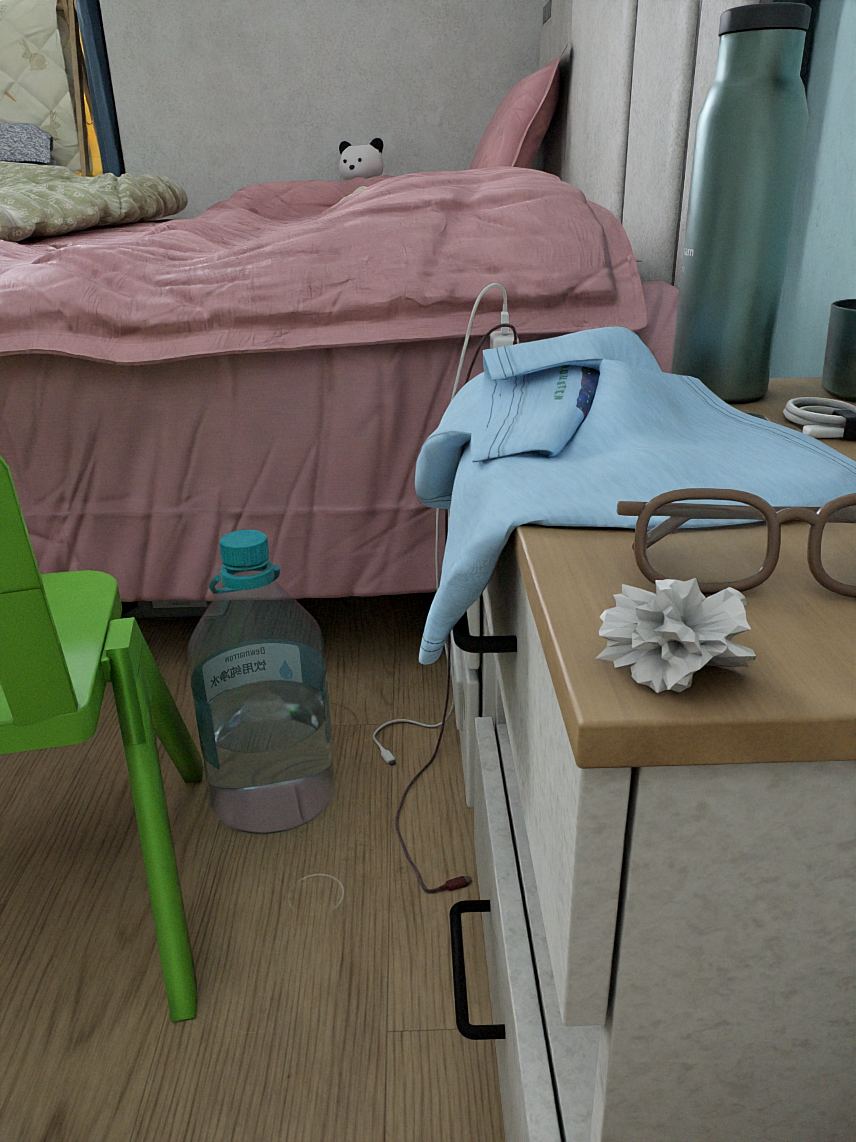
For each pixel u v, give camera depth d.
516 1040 0.507
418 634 1.386
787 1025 0.334
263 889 0.899
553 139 2.239
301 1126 0.675
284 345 1.027
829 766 0.281
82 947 0.836
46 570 1.170
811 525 0.333
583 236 1.062
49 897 0.895
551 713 0.339
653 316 1.085
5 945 0.840
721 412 0.531
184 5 2.484
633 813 0.290
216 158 2.655
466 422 0.556
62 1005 0.778
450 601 0.448
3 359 1.059
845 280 0.924
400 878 0.909
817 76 0.974
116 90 2.571
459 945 0.641
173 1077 0.714
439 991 0.784
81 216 1.949
